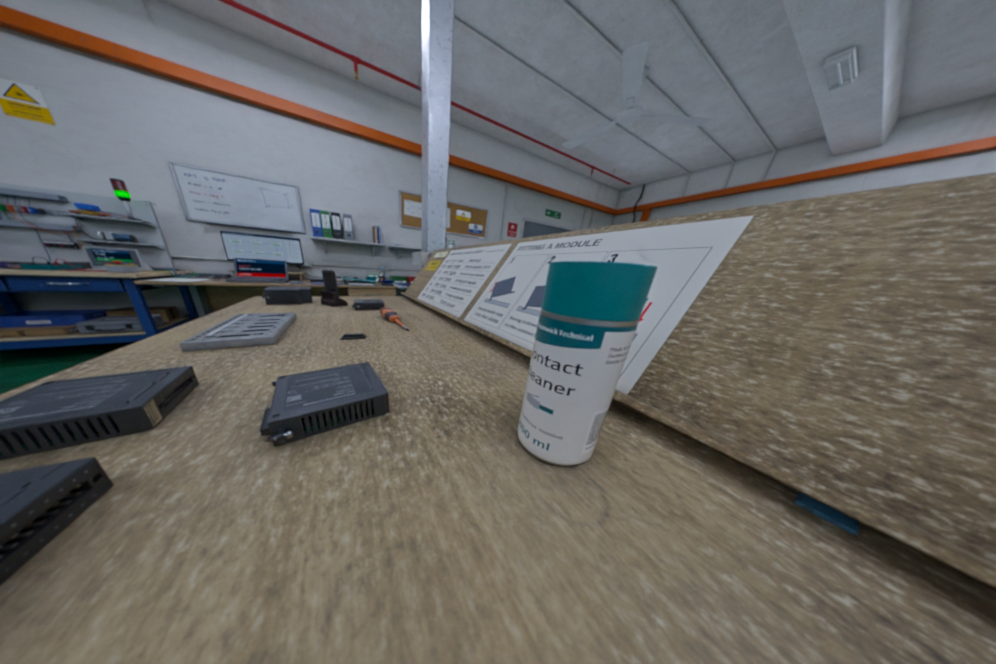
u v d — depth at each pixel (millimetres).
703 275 265
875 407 154
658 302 284
